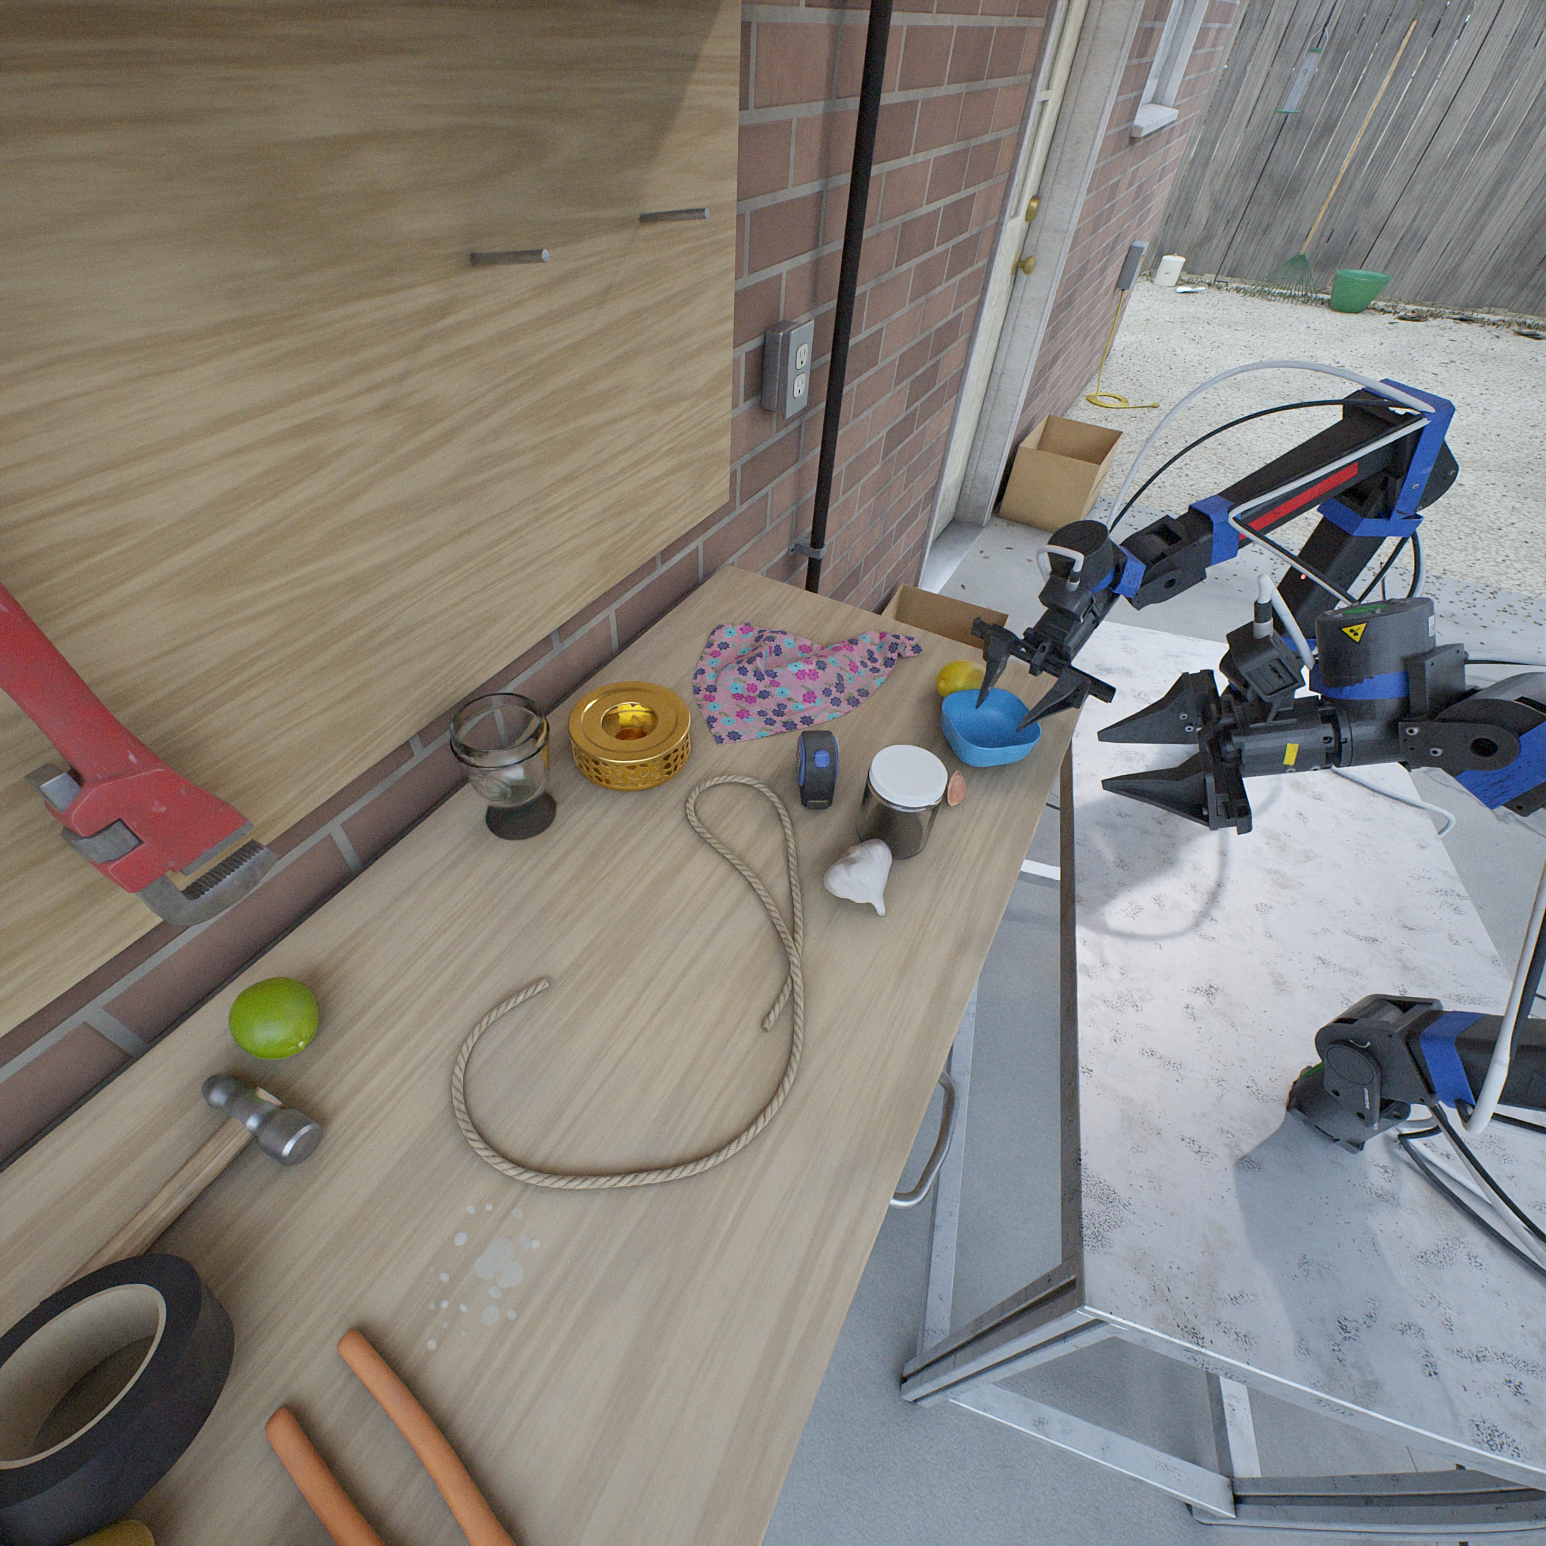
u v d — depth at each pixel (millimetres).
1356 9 5113
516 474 686
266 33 411
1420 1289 588
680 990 636
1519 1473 535
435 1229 505
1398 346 5056
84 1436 375
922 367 1646
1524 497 3425
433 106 499
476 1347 462
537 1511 414
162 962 588
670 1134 554
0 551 394
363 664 618
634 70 631
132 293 401
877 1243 1253
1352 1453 1098
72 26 349
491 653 750
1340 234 5752
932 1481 1055
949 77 1211
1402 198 5506
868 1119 566
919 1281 1217
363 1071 578
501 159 555
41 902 475
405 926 670
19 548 400
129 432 421
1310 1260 597
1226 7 3404
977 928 691
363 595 593
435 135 507
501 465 666
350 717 627
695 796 787
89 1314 435
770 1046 604
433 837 743
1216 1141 657
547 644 860
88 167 370
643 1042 603
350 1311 473
